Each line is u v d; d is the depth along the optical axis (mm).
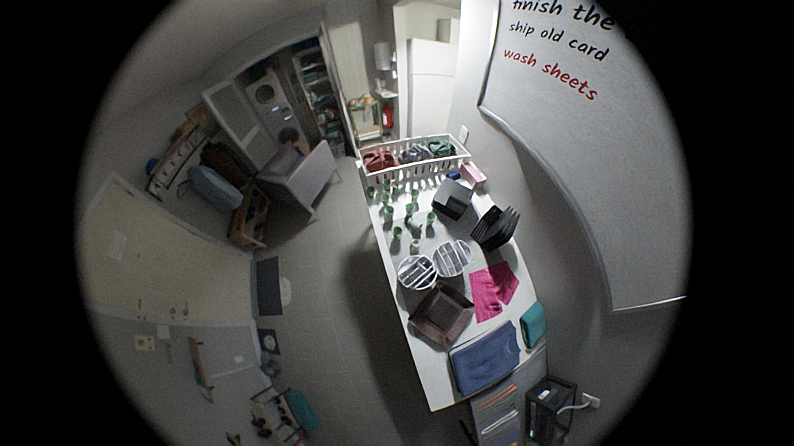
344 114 1518
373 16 589
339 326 1210
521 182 508
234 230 1268
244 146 1304
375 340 1132
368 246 1554
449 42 871
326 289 1384
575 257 261
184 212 615
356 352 1082
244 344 864
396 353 1057
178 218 531
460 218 729
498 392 282
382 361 1027
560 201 316
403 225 742
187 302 431
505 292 530
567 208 287
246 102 1137
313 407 719
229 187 943
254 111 1440
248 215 1579
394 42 798
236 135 1114
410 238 709
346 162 2184
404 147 925
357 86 1567
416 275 626
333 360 1042
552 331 319
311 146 2585
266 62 1028
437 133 2074
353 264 1482
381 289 1350
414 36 940
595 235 163
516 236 627
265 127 1828
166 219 388
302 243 1637
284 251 1611
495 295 517
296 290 1391
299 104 1915
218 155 817
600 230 141
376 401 799
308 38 730
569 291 274
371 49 1064
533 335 358
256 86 1098
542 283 448
